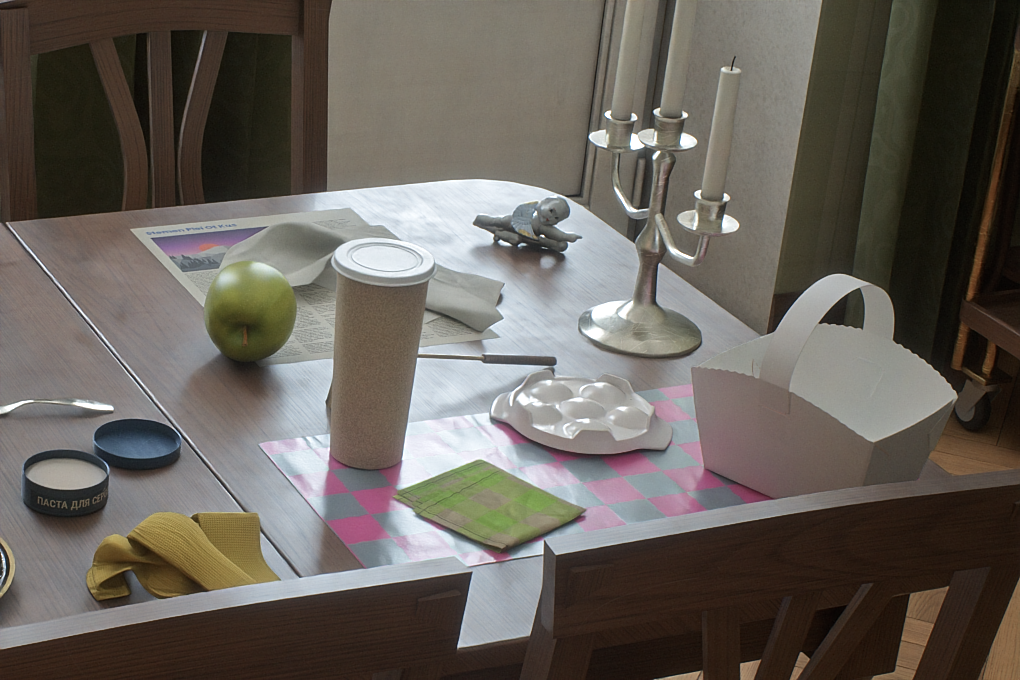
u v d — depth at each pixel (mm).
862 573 1803
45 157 3523
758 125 4318
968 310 4027
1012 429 4125
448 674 1958
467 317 2501
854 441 2110
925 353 4182
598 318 2518
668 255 4601
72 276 2564
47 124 3504
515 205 2826
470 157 4473
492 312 2492
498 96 4443
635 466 2255
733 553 1753
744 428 2190
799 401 2129
